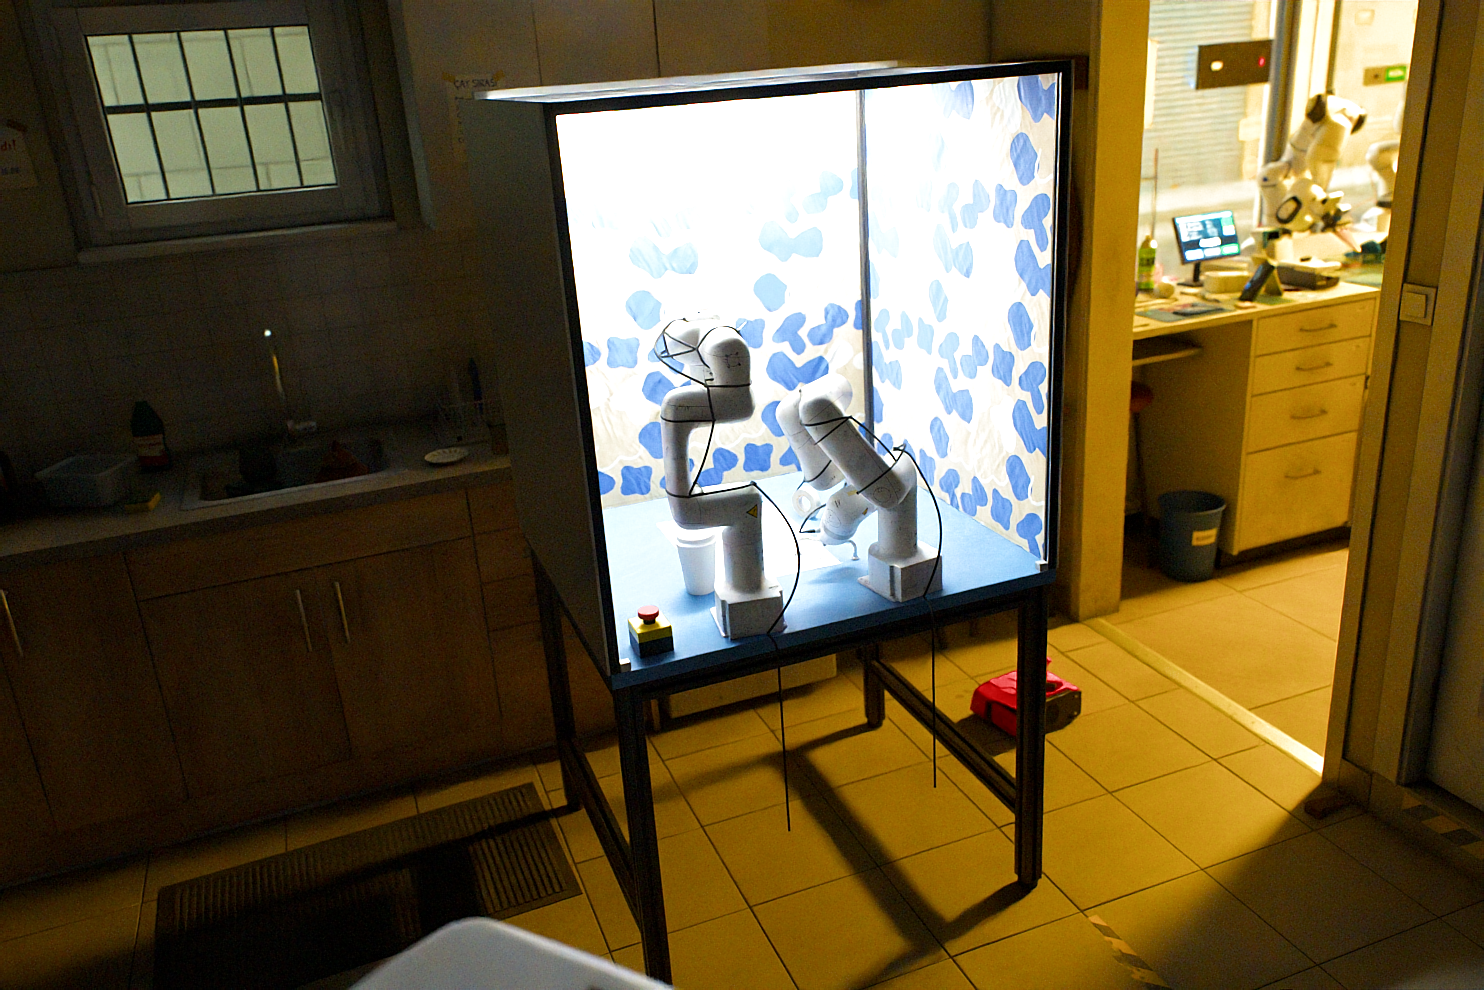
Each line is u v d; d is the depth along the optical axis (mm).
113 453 3207
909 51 3696
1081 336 3607
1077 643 3785
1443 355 2467
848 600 2362
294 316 3267
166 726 2941
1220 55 5913
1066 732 3308
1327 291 4037
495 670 3218
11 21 2851
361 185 3274
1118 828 2897
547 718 3394
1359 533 2760
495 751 3366
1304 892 2647
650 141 2704
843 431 2204
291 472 3270
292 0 3080
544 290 2021
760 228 2864
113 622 2821
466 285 3410
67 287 3050
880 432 3099
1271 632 3770
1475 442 2518
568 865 2900
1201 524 4047
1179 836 2857
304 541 2925
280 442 3354
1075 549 3846
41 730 2837
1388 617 2741
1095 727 3322
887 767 3205
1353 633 2832
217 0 3040
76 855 3023
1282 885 2673
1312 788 2998
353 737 3128
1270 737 3216
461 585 3109
